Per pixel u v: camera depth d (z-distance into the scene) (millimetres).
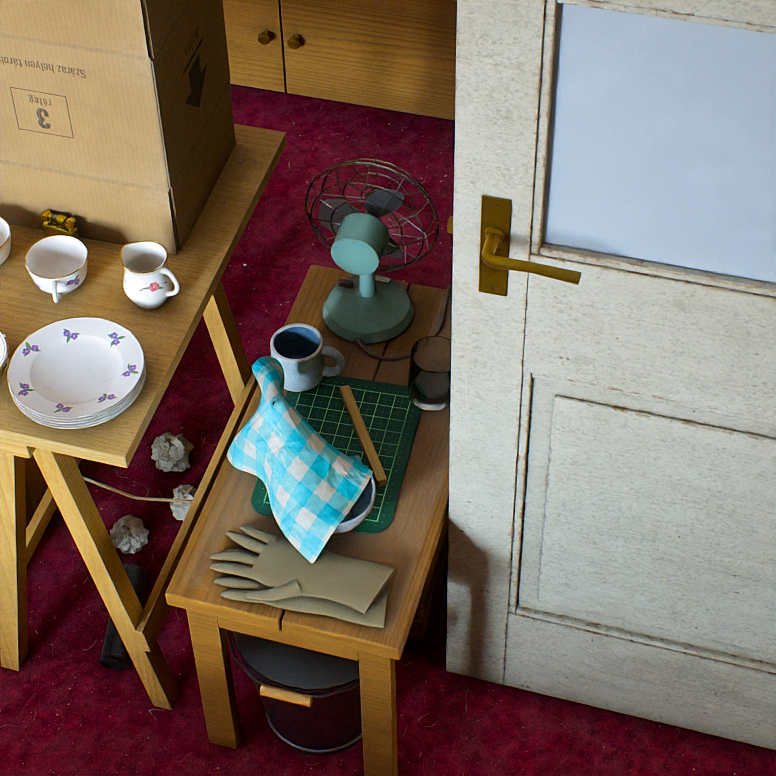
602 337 2257
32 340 2431
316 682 2641
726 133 1985
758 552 2479
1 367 2401
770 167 2001
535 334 2291
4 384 2427
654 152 2036
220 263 2578
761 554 2481
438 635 3004
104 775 2844
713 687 2742
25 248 2618
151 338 2477
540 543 2631
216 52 2580
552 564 2647
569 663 2816
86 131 2462
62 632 3041
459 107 2053
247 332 3527
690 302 2166
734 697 2745
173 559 2864
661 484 2437
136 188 2516
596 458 2440
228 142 2720
